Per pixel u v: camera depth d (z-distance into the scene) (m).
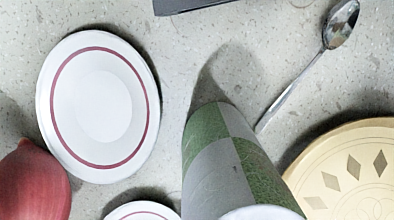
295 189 0.293
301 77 0.259
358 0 0.257
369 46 0.268
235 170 0.145
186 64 0.258
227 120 0.217
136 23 0.246
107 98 0.254
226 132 0.194
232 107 0.259
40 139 0.263
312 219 0.303
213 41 0.255
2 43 0.242
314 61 0.253
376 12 0.261
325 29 0.257
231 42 0.257
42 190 0.216
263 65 0.264
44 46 0.245
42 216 0.213
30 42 0.243
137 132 0.258
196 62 0.258
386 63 0.274
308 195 0.296
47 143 0.246
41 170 0.223
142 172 0.279
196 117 0.249
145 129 0.255
